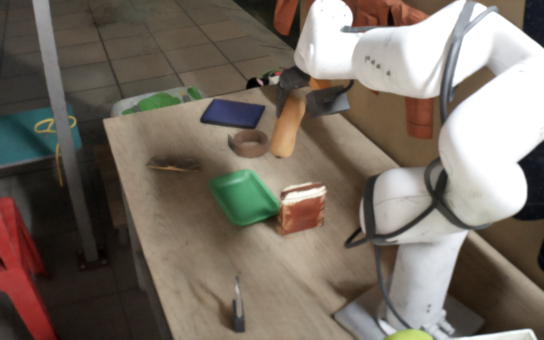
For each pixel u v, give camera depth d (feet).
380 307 2.756
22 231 5.645
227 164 4.369
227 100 5.329
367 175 4.124
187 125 4.987
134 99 7.378
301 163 4.339
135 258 5.577
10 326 5.150
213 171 4.280
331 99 2.885
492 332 2.556
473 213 1.739
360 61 2.172
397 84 1.899
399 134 4.222
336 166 4.270
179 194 3.999
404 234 1.993
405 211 1.965
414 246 2.447
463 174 1.523
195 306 2.938
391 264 3.179
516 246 3.036
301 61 3.039
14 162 6.248
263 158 4.434
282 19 5.060
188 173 4.261
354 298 2.936
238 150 4.462
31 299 4.498
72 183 5.775
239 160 4.419
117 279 5.940
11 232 4.850
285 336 2.701
